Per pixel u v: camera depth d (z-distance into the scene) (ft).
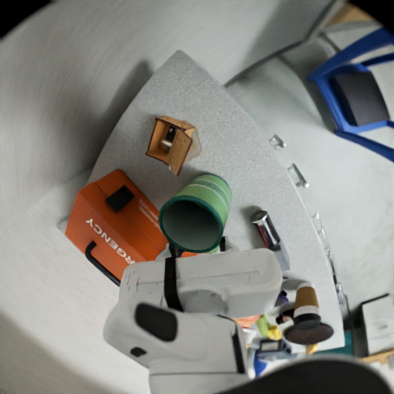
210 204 0.654
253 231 1.072
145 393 1.360
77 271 1.349
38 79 0.247
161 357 0.360
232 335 0.419
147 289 0.640
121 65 0.584
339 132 1.902
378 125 1.318
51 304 1.080
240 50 1.054
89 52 0.320
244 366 0.370
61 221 1.334
